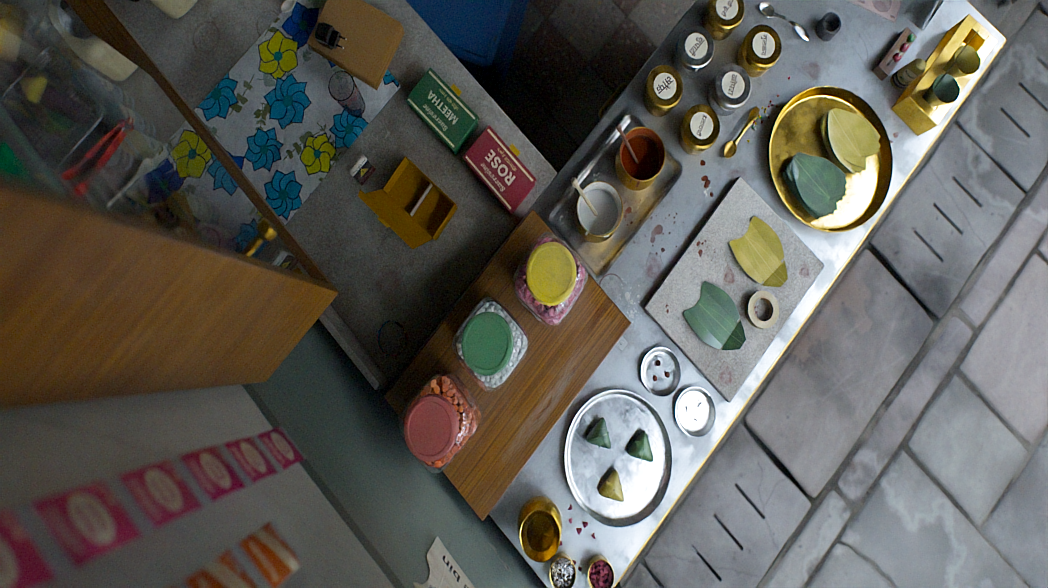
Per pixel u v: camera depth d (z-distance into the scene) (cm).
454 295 115.0
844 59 120.5
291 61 121.7
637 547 108.4
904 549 188.1
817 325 197.9
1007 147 205.2
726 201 114.8
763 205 114.7
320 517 60.7
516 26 211.3
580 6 214.1
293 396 76.9
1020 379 194.8
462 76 121.0
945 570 187.1
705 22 119.7
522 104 209.4
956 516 189.3
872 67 120.3
